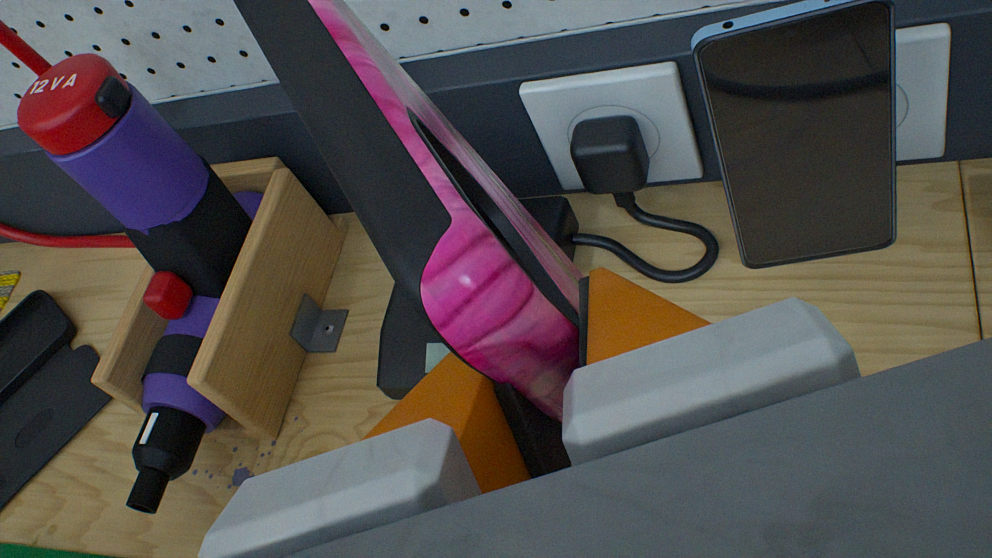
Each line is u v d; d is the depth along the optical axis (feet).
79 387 1.953
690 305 1.510
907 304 1.366
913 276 1.389
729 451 0.167
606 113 1.501
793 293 1.450
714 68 1.144
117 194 1.482
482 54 1.589
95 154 1.413
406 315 1.587
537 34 1.551
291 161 1.848
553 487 0.181
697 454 0.171
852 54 1.112
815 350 0.199
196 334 1.622
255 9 0.382
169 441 1.548
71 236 2.274
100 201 1.513
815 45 1.104
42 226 2.308
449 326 0.294
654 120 1.494
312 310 1.790
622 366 0.229
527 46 1.554
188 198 1.552
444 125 0.491
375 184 0.314
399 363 1.560
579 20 1.506
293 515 0.226
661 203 1.662
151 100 1.936
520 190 1.778
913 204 1.463
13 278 2.311
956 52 1.292
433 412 0.298
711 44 1.113
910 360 1.314
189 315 1.647
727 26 1.113
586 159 1.482
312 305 1.791
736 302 1.480
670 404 0.205
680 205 1.642
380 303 1.782
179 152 1.532
